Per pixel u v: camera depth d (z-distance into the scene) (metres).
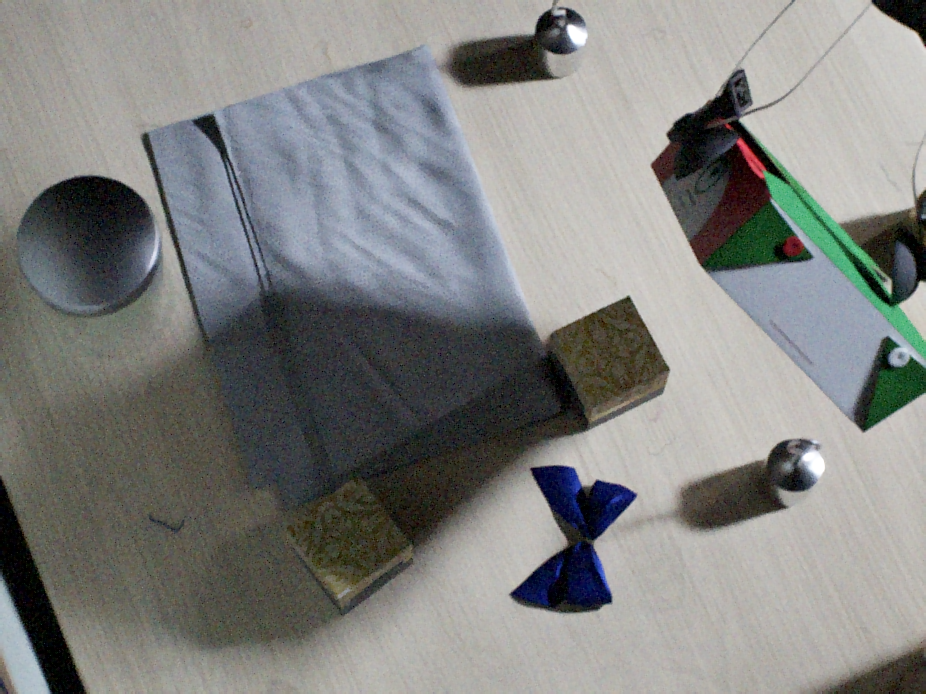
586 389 1.386
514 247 1.466
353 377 1.438
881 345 1.219
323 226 1.466
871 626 1.398
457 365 1.440
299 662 1.393
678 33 1.507
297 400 1.436
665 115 1.491
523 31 1.508
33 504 1.420
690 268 1.462
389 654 1.394
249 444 1.429
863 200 1.475
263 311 1.453
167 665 1.392
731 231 1.192
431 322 1.448
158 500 1.421
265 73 1.500
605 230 1.469
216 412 1.437
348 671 1.391
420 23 1.510
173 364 1.445
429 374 1.438
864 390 1.231
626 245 1.467
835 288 1.204
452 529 1.415
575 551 1.402
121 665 1.393
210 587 1.406
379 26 1.509
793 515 1.417
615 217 1.472
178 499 1.421
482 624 1.399
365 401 1.434
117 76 1.500
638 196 1.476
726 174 1.240
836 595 1.403
